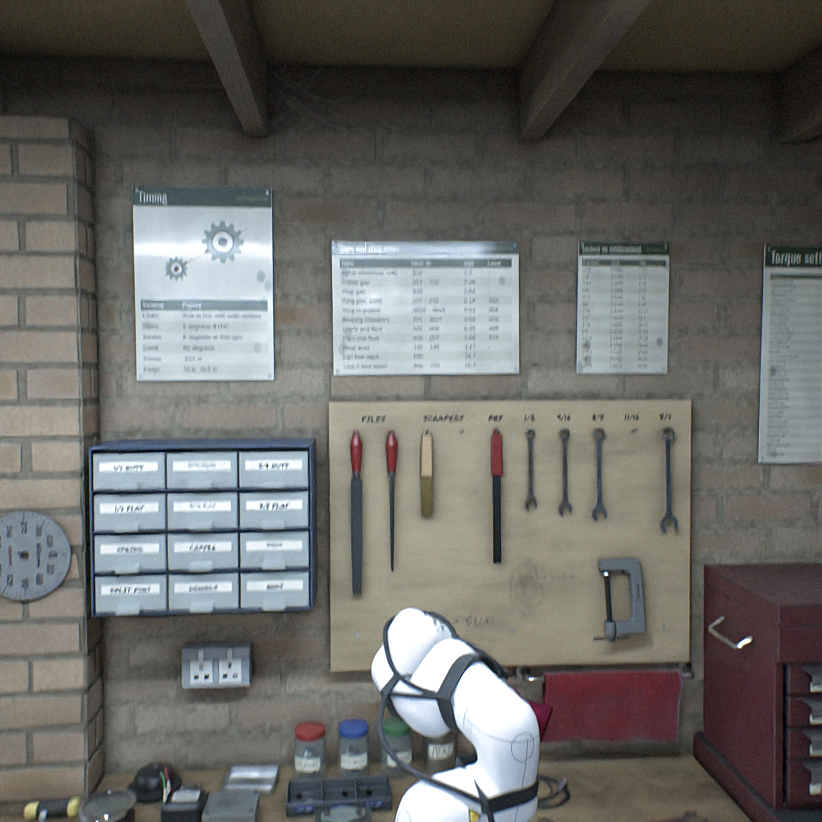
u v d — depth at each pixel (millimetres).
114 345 1709
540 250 1764
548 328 1773
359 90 1724
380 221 1738
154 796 1618
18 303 1589
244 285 1716
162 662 1744
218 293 1713
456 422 1734
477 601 1754
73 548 1616
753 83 1781
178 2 1433
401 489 1732
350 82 1720
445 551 1744
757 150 1789
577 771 1736
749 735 1580
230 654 1709
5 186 1575
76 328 1598
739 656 1615
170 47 1627
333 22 1512
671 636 1788
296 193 1723
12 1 1435
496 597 1757
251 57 1433
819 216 1805
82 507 1611
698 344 1798
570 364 1781
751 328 1805
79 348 1599
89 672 1644
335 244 1724
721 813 1577
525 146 1752
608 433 1759
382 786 1666
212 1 1091
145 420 1720
